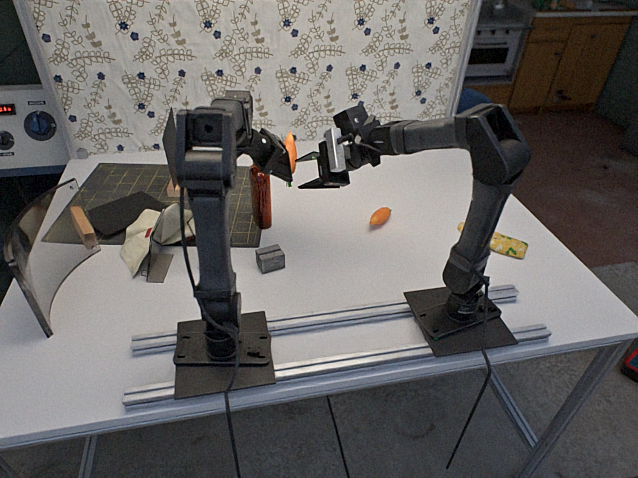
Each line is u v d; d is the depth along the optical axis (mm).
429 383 1861
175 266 1136
